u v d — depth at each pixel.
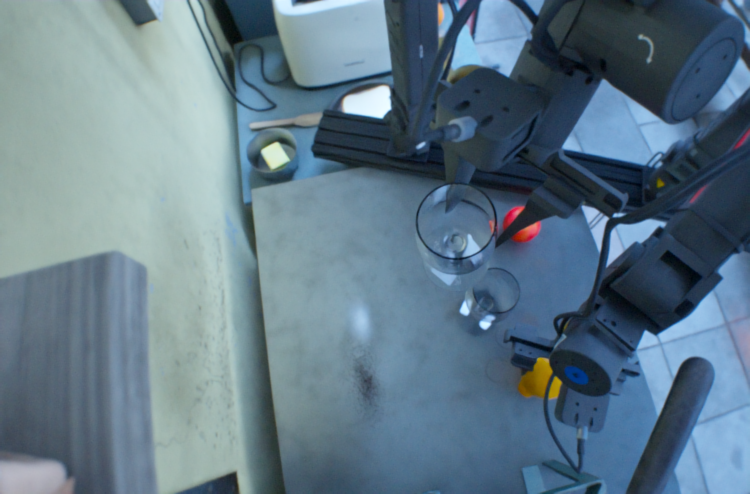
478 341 0.626
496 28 1.927
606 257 0.304
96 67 0.406
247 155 0.772
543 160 0.270
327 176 0.733
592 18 0.209
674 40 0.176
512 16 1.954
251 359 0.716
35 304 0.135
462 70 0.754
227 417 0.568
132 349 0.138
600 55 0.215
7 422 0.120
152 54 0.548
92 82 0.396
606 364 0.349
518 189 0.698
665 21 0.179
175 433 0.428
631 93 0.210
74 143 0.355
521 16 1.954
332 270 0.672
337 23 0.728
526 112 0.214
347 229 0.696
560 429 0.579
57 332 0.131
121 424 0.122
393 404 0.599
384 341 0.631
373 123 0.738
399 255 0.678
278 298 0.659
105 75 0.422
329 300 0.655
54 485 0.106
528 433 0.579
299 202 0.717
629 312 0.374
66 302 0.135
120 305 0.137
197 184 0.638
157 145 0.525
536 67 0.248
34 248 0.286
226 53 0.939
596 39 0.211
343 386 0.610
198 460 0.460
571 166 0.279
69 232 0.330
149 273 0.450
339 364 0.621
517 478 0.559
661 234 0.363
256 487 0.604
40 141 0.309
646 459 0.301
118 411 0.123
